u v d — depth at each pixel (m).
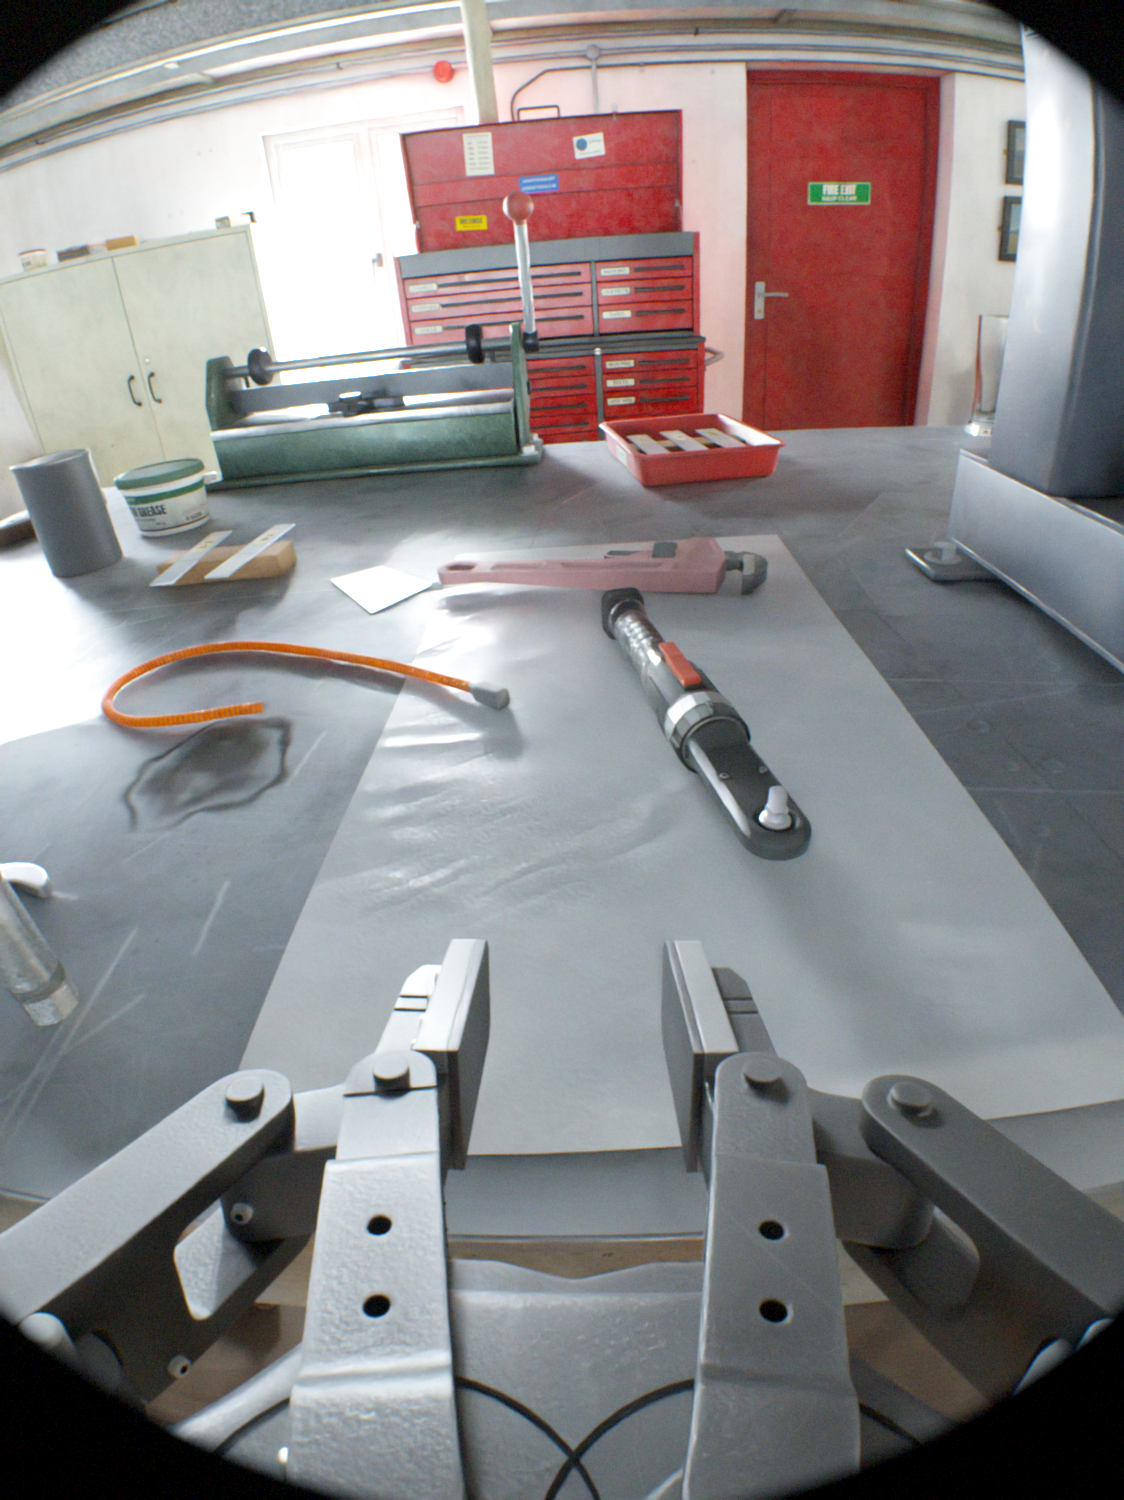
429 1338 0.053
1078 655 0.437
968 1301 0.069
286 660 0.512
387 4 2.222
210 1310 0.075
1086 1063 0.208
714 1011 0.111
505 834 0.329
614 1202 0.191
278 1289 0.234
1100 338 0.384
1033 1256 0.062
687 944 0.132
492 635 0.520
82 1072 0.233
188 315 2.656
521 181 2.587
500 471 1.000
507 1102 0.218
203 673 0.505
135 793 0.380
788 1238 0.062
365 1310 0.056
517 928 0.280
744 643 0.479
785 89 2.857
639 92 2.747
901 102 2.847
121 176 2.896
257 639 0.550
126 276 2.573
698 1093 0.102
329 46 2.548
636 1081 0.221
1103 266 0.363
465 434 1.021
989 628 0.477
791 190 3.076
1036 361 0.432
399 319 3.298
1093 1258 0.059
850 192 3.066
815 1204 0.066
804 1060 0.222
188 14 2.161
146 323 2.667
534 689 0.445
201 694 0.476
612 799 0.345
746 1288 0.057
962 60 2.558
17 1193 0.193
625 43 2.647
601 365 2.529
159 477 0.809
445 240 2.740
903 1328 0.601
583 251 2.331
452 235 2.728
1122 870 0.278
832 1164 0.085
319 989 0.260
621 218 2.684
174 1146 0.079
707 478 0.862
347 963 0.270
